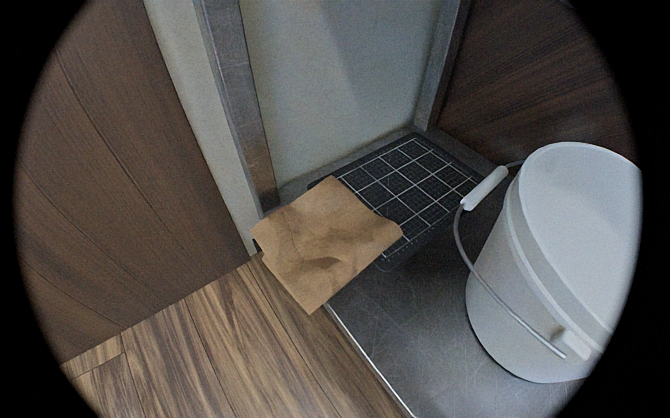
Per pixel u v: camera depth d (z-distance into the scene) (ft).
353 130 1.872
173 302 1.837
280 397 1.493
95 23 0.715
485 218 1.507
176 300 1.843
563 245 0.642
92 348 1.617
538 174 0.811
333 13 1.233
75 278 1.234
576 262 0.608
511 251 0.773
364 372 1.579
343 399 1.485
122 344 1.654
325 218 1.504
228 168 1.461
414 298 1.221
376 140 2.110
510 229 0.768
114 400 1.417
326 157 1.886
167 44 0.928
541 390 0.934
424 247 1.393
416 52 1.735
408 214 1.522
